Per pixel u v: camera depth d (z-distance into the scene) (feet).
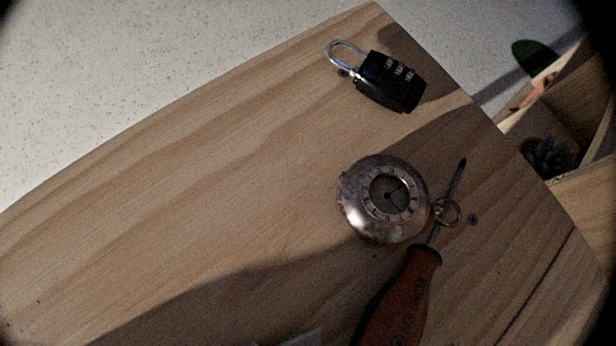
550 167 1.729
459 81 3.848
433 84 0.628
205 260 0.456
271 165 0.519
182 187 0.486
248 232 0.478
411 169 0.501
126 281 0.430
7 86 2.976
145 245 0.450
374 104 0.589
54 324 0.394
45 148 2.833
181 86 3.257
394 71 0.566
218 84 0.555
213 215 0.479
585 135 2.207
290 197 0.506
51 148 2.842
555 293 0.517
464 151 0.585
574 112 2.196
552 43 4.539
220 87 0.554
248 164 0.514
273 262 0.469
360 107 0.582
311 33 0.625
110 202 0.463
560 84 2.178
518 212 0.559
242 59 3.475
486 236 0.533
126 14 3.480
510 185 0.576
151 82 3.225
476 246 0.524
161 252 0.451
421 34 4.025
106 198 0.464
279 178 0.514
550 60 4.341
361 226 0.463
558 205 0.580
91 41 3.296
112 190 0.469
